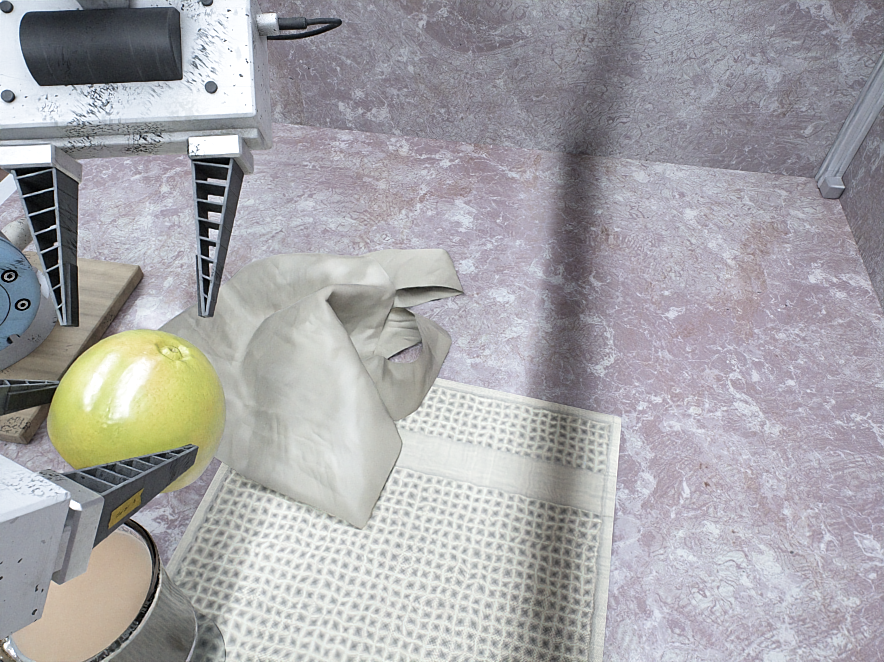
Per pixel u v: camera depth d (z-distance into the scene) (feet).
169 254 2.198
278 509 1.576
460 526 1.551
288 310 1.809
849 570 1.499
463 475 1.642
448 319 2.011
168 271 2.142
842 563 1.510
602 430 1.735
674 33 2.209
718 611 1.435
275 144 2.647
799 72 2.235
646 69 2.317
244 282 2.024
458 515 1.570
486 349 1.932
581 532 1.544
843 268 2.183
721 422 1.767
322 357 1.681
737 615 1.430
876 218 2.159
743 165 2.536
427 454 1.681
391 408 1.734
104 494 0.748
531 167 2.556
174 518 1.568
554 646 1.375
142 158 2.572
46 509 0.634
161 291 2.080
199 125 1.064
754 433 1.745
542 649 1.371
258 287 1.992
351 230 2.290
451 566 1.487
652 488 1.633
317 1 2.334
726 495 1.622
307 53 2.492
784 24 2.129
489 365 1.891
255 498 1.595
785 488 1.637
